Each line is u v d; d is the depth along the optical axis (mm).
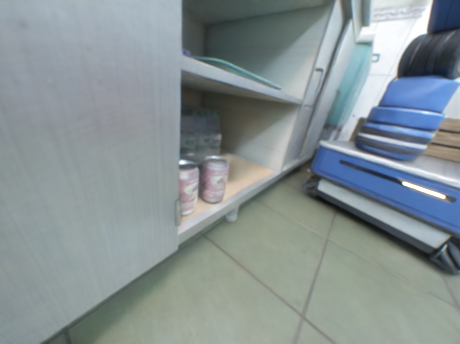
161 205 222
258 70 646
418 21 1284
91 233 165
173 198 235
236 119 769
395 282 434
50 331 171
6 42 90
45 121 113
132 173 174
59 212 138
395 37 1376
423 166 545
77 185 141
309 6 495
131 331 270
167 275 360
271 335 294
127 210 186
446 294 425
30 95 103
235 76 274
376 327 330
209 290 346
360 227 636
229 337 282
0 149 103
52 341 247
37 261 139
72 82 115
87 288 185
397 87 553
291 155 809
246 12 586
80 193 145
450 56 450
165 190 218
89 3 108
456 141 742
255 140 733
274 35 579
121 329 270
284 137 648
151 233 228
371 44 920
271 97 443
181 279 357
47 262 145
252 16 606
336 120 1073
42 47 100
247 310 323
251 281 377
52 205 133
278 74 603
